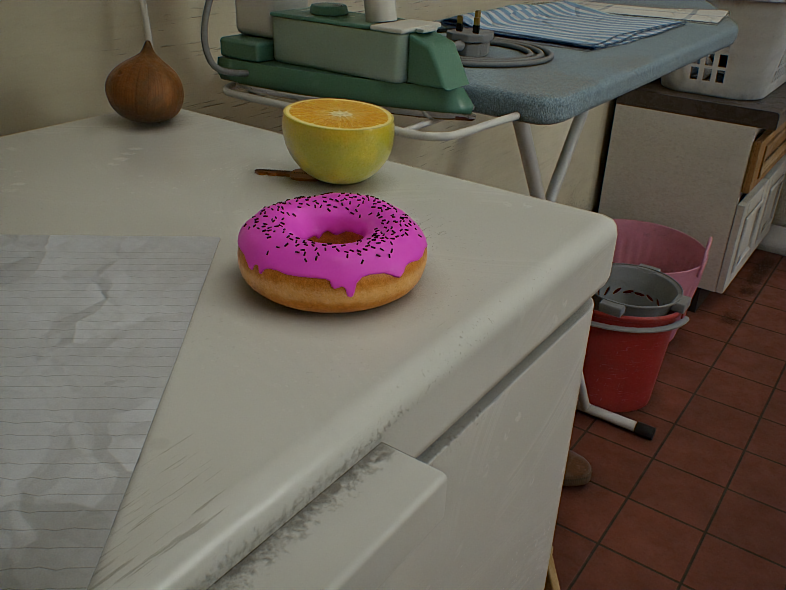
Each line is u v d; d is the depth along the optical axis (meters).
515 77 0.797
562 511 1.468
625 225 2.193
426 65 0.682
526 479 0.535
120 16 0.825
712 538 1.417
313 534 0.280
